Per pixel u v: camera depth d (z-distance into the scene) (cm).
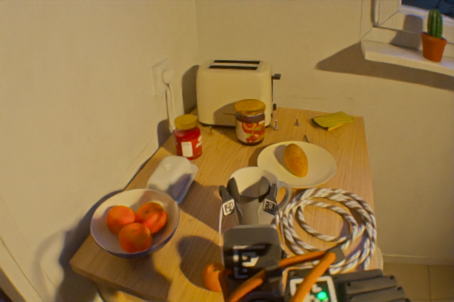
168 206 65.0
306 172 76.9
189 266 56.8
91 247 60.2
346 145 89.7
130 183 78.2
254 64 95.2
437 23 72.7
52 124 51.6
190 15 101.5
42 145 49.6
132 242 54.2
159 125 92.5
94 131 64.1
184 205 71.0
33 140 47.3
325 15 93.9
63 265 56.4
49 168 52.0
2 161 40.4
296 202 67.2
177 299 50.7
